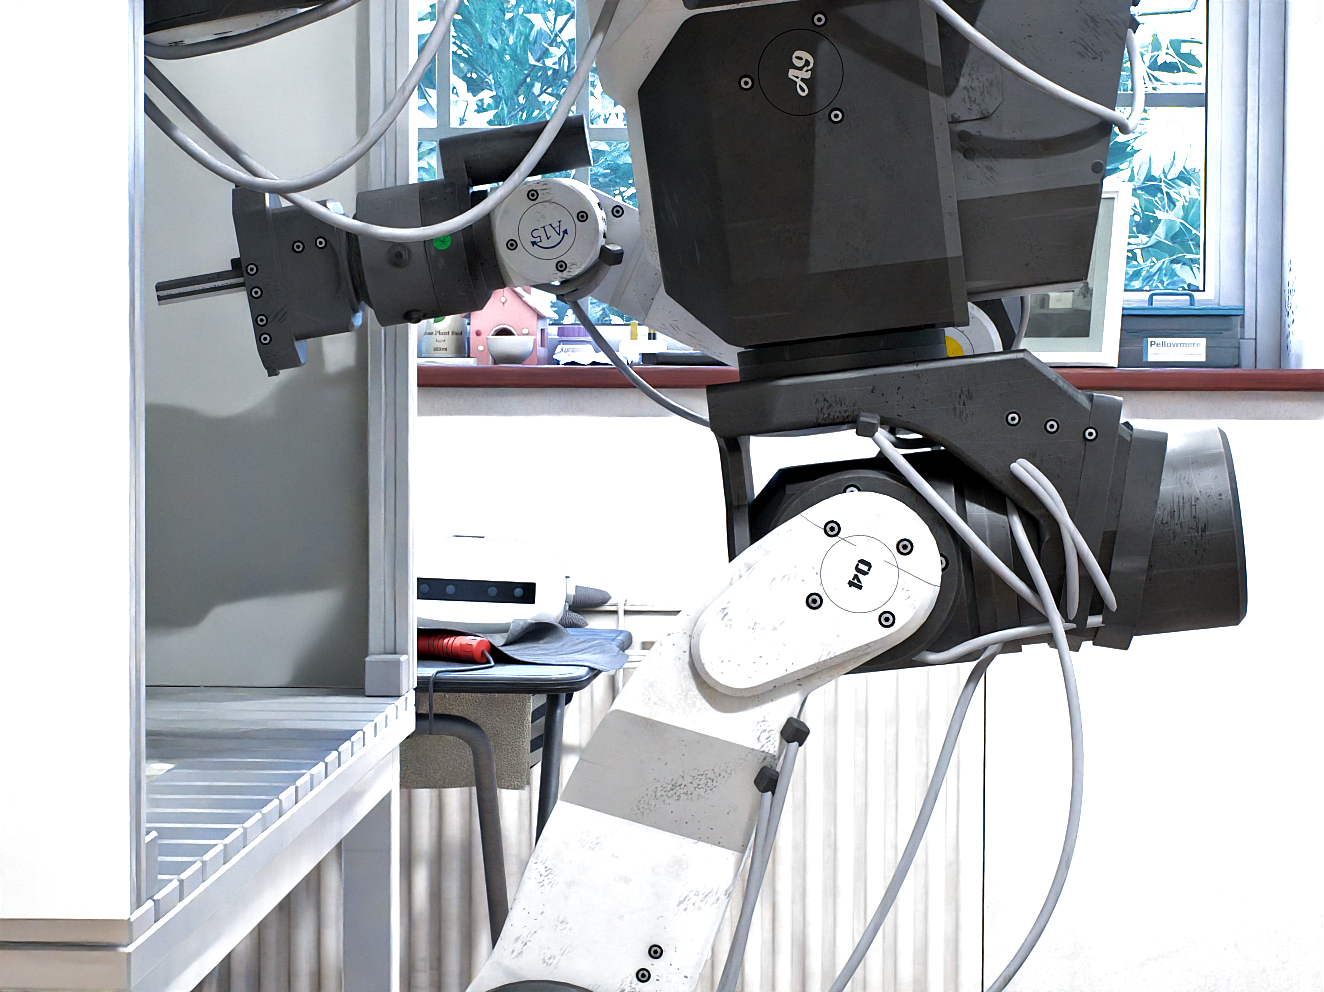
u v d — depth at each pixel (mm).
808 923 3213
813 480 1624
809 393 1597
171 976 1325
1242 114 3472
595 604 3196
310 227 1877
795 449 3308
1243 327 3482
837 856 3209
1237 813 3303
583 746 3223
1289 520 3288
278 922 3244
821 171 1546
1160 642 3299
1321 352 3279
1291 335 3401
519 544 2826
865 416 1588
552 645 2762
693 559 3317
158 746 1758
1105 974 3316
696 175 1559
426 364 3302
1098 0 1540
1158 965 3314
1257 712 3298
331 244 1874
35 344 1184
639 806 1624
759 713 1591
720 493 3313
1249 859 3305
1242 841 3304
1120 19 1539
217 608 2099
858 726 3210
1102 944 3315
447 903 3229
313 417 2090
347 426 2089
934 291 1564
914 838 1609
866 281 1561
